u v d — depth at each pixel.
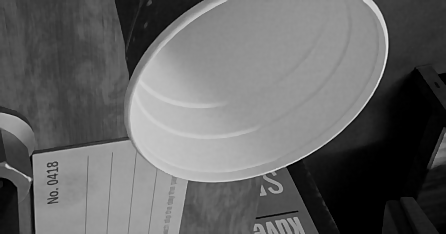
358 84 0.253
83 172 0.402
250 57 0.281
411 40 1.648
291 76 0.271
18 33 0.329
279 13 0.280
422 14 1.600
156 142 0.245
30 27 0.329
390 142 1.898
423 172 1.775
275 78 0.273
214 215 0.473
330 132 0.260
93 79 0.362
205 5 0.202
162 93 0.262
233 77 0.279
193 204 0.458
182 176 0.248
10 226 0.105
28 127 0.364
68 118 0.374
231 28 0.290
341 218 2.020
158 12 0.217
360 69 0.250
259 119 0.269
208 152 0.259
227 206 0.470
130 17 0.235
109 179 0.413
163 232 0.464
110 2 0.333
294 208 1.465
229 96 0.274
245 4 0.292
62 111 0.370
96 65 0.356
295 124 0.265
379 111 1.792
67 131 0.381
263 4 0.287
